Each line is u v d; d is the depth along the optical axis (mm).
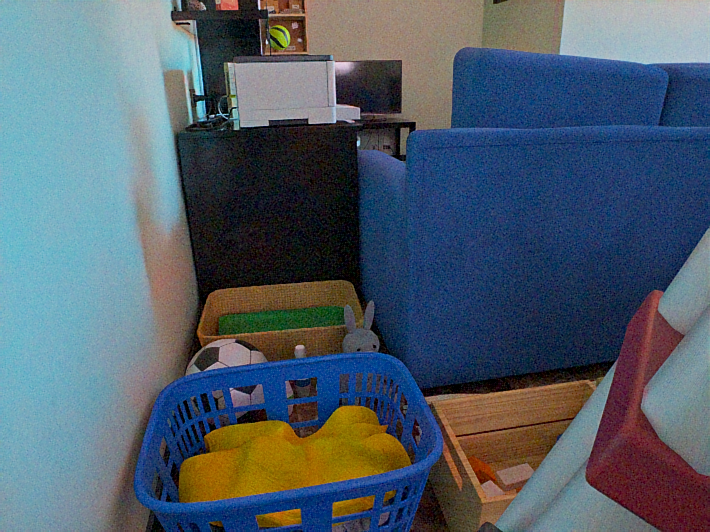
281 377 1024
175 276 1296
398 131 4727
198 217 1515
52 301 570
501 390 1304
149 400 943
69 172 651
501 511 735
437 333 1173
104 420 699
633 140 1079
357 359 1044
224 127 1526
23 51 537
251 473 844
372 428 938
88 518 605
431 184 1031
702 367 69
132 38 1028
